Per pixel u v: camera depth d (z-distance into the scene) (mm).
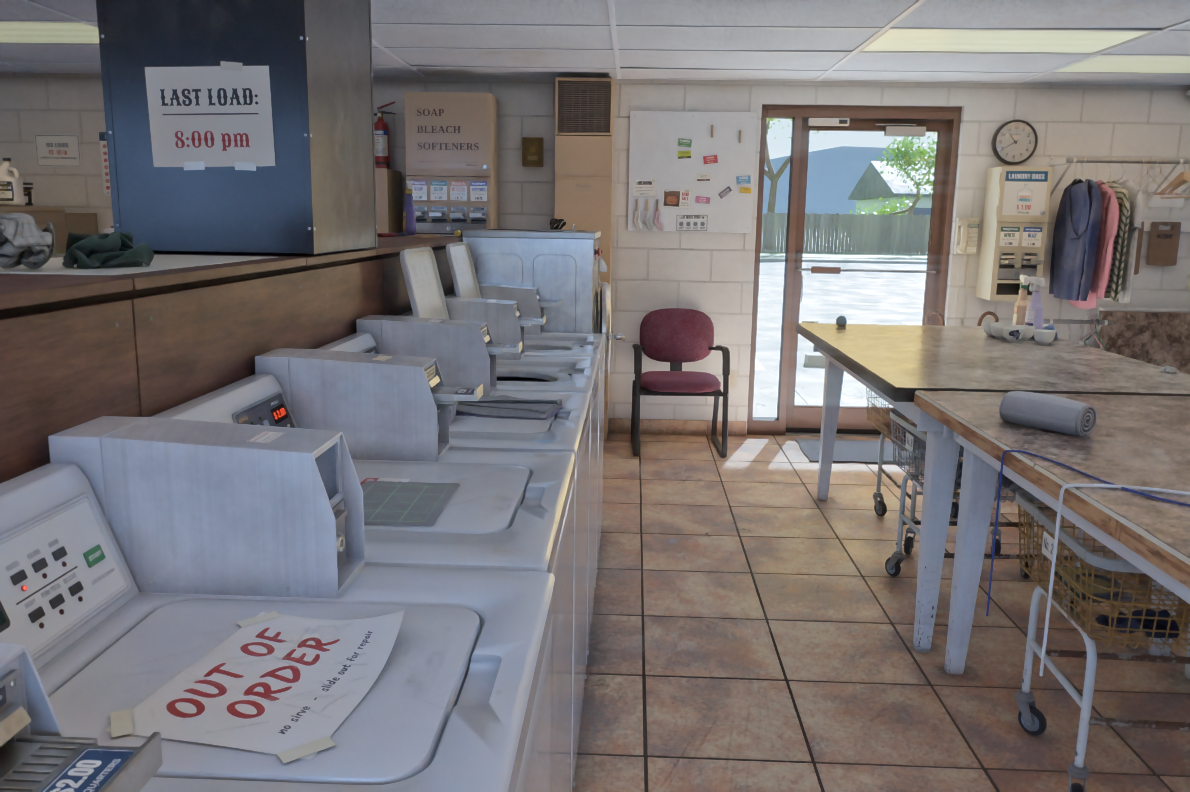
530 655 1072
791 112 5820
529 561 1359
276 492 1192
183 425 1276
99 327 1354
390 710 943
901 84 5721
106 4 2081
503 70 5546
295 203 2146
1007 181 5560
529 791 1040
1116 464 2021
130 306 1436
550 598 1252
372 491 1675
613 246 5971
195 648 1070
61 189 6044
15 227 1455
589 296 4067
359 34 2480
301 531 1201
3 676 630
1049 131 5738
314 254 2166
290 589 1216
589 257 4036
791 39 4445
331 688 983
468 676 1056
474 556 1376
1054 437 2268
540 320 3273
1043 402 2339
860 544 4129
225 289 1769
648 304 6030
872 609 3438
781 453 5718
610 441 5955
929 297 6065
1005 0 3609
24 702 654
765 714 2696
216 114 2114
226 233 2165
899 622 3330
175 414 1486
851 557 3969
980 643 3174
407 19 4134
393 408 1882
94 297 1371
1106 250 5352
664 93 5786
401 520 1519
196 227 2165
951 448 2972
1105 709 2754
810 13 3883
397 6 3873
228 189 2146
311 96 2126
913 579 3734
